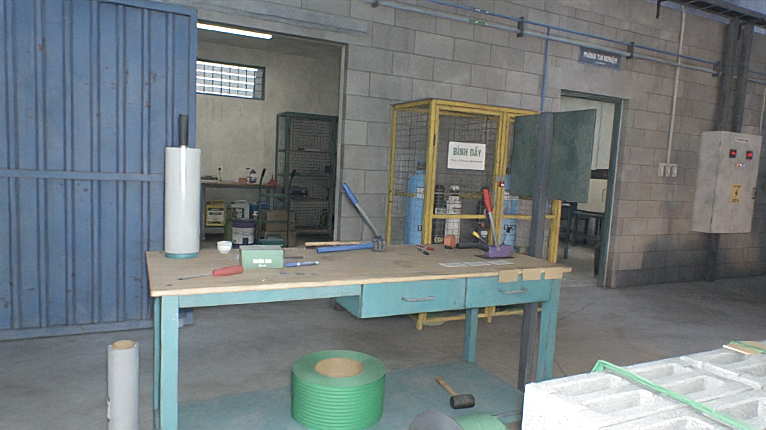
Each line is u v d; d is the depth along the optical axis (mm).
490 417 1346
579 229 9657
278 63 8430
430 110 3756
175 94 3541
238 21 3694
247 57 8204
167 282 1614
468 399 2261
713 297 5566
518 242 5093
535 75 4943
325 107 8869
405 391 2417
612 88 5411
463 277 2003
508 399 2390
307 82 8679
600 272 5841
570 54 5106
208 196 8188
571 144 2425
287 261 2050
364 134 4231
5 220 3199
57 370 2871
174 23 3485
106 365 2972
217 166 8167
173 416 1608
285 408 2190
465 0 4505
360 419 2037
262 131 8444
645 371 960
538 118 2623
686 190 6152
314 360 2248
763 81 6493
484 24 4553
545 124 2508
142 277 3572
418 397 2362
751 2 12209
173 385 1597
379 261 2153
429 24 4377
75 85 3279
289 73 8528
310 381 2030
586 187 2345
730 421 740
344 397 2000
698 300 5387
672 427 759
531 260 2376
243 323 3856
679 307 5046
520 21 4727
